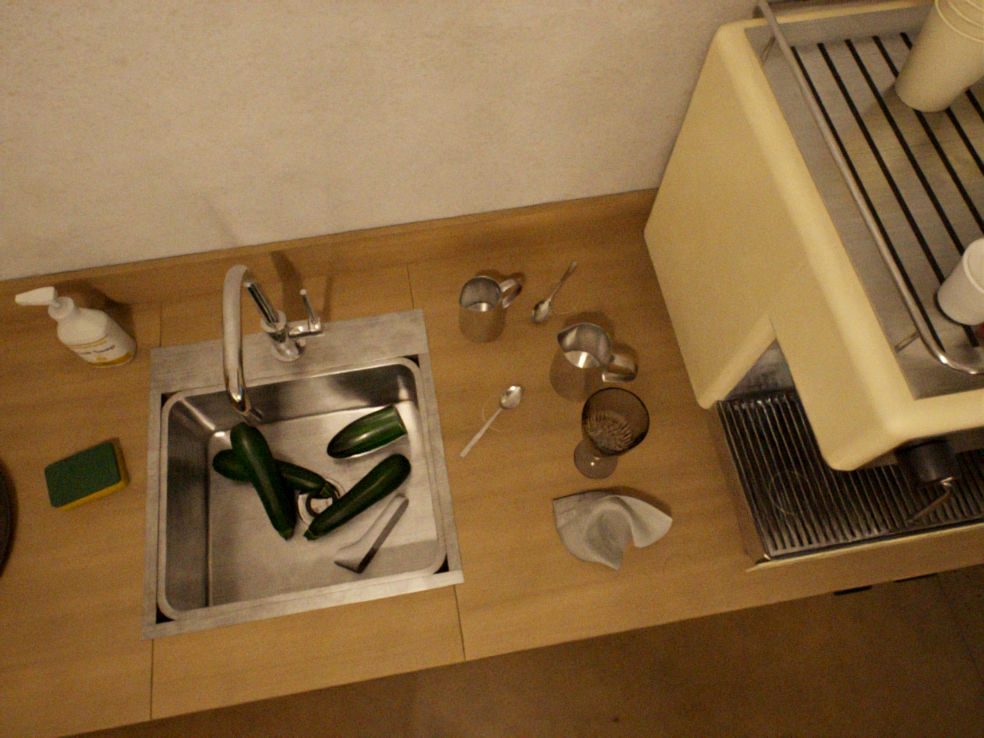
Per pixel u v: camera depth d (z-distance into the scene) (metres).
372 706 1.689
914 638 1.754
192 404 1.068
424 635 0.900
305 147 0.884
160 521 0.962
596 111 0.915
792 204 0.634
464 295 1.043
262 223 1.006
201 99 0.788
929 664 1.729
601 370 0.965
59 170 0.847
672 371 1.056
